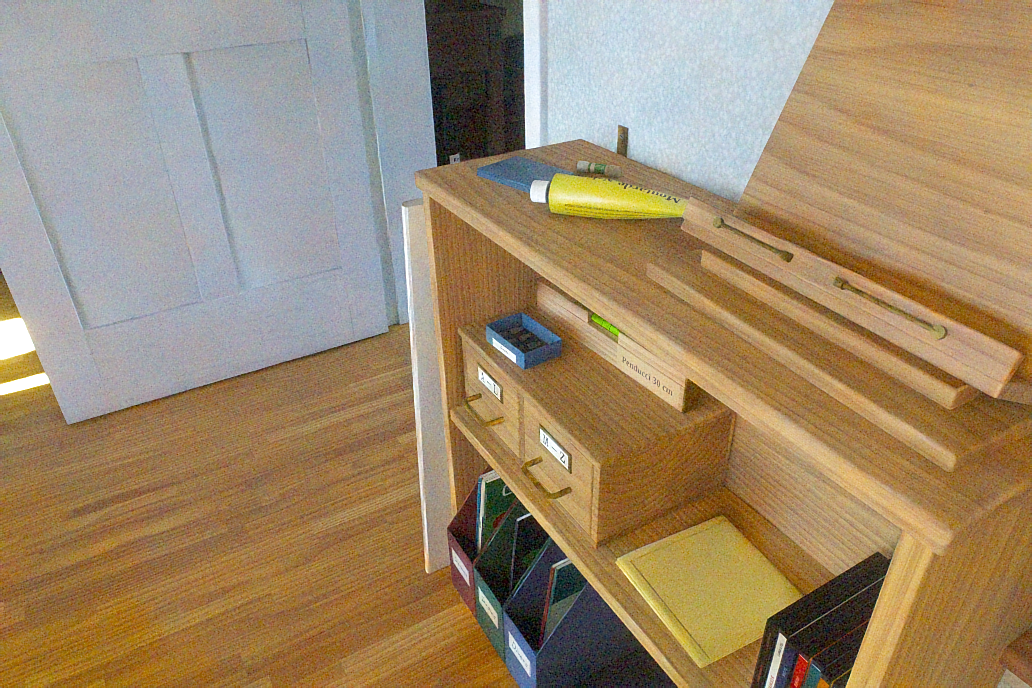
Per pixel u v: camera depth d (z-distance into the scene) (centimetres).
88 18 145.5
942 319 44.3
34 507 156.2
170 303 180.4
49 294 164.3
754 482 88.4
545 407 85.8
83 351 173.6
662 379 85.4
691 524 87.8
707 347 54.8
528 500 92.0
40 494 159.6
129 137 159.8
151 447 172.7
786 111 62.4
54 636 128.4
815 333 53.5
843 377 48.7
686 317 58.7
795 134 61.3
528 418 90.5
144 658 124.3
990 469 42.8
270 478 162.6
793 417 47.4
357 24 176.4
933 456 43.0
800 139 60.9
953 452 42.0
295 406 185.6
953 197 50.1
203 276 180.2
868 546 75.5
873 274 54.2
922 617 45.5
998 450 44.2
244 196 178.0
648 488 84.6
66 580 139.1
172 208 170.8
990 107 48.9
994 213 47.8
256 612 132.0
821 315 52.7
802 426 46.6
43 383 196.8
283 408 184.9
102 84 152.8
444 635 127.2
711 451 87.9
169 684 120.1
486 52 210.5
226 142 170.4
